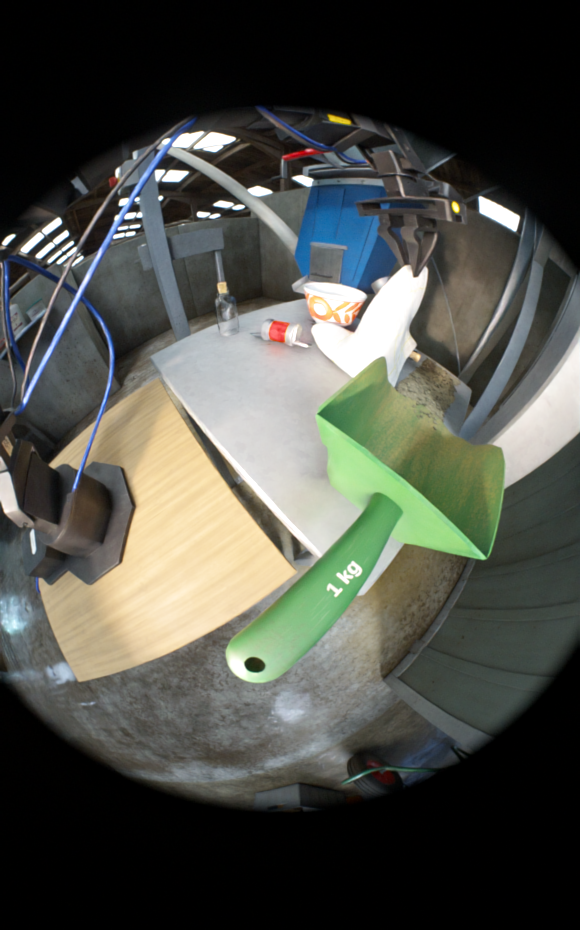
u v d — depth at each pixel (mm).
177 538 224
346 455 108
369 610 584
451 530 70
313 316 320
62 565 173
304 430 206
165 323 1699
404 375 262
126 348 1571
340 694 389
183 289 1524
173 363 283
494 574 384
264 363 268
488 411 289
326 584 76
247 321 353
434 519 77
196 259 1319
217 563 210
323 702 372
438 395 240
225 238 1267
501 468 85
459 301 732
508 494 584
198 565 208
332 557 85
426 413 216
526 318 133
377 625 546
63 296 457
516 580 257
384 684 384
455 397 244
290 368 260
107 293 994
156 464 277
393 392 225
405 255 128
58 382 800
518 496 488
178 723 253
